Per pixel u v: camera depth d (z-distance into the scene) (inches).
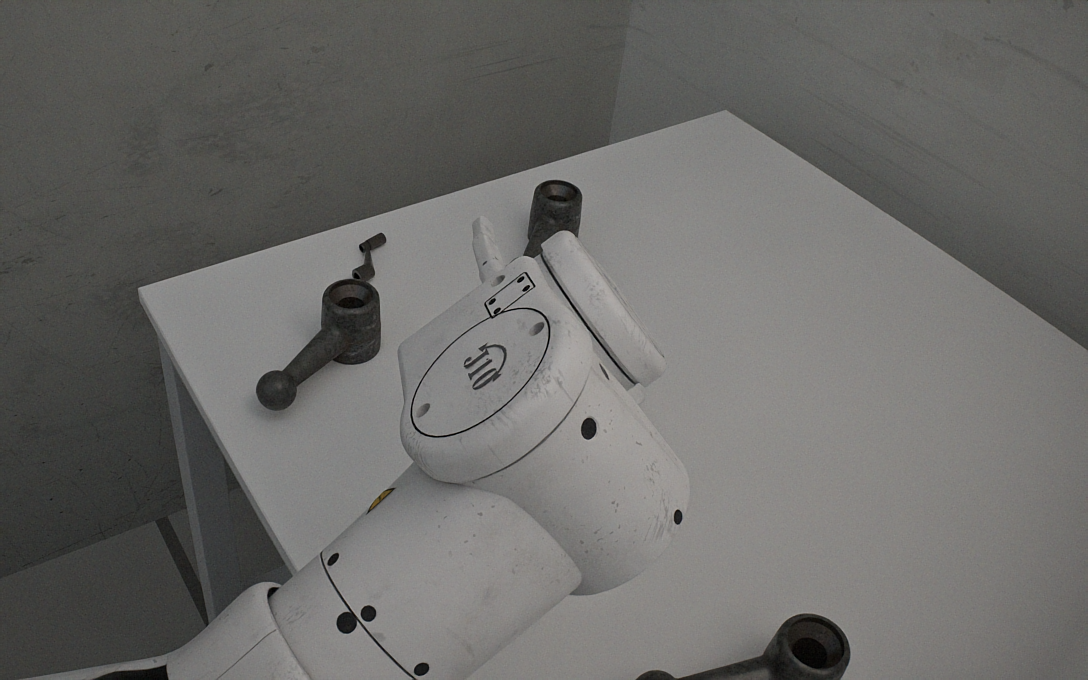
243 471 31.34
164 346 36.84
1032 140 42.01
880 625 27.28
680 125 51.74
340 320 34.57
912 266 42.35
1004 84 42.56
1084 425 34.28
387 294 39.11
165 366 40.15
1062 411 34.91
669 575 28.77
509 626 14.08
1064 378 36.47
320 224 59.19
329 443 32.56
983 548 29.60
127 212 51.41
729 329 38.33
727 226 44.22
